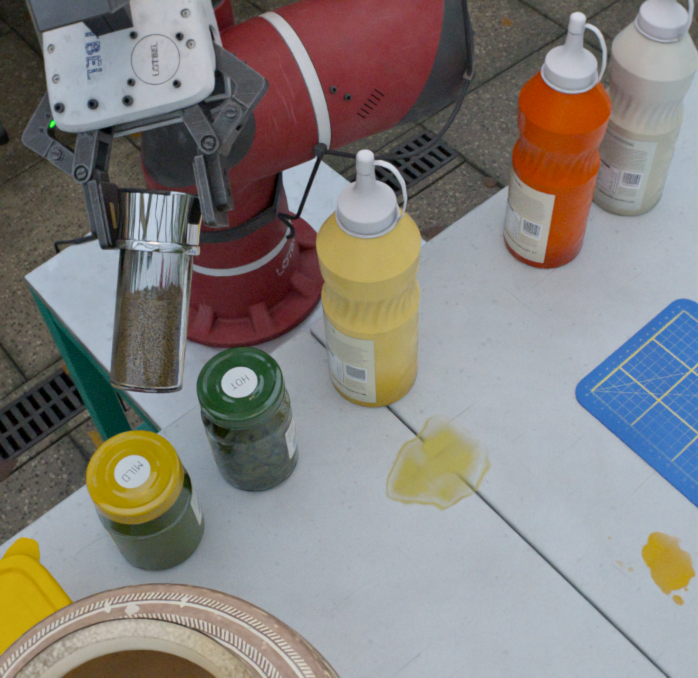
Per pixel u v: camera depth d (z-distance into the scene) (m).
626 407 0.928
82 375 1.324
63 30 0.555
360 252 0.775
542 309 0.998
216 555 0.866
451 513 0.879
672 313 0.986
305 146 0.856
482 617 0.825
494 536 0.865
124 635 0.573
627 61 0.912
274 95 0.816
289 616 0.833
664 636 0.806
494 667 0.800
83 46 0.554
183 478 0.799
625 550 0.851
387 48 0.842
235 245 1.030
